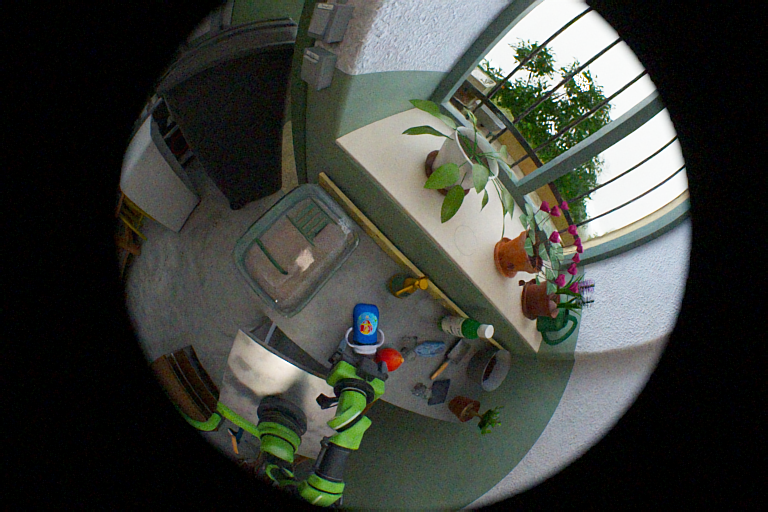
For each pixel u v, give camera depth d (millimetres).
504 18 185
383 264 524
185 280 579
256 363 310
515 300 457
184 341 373
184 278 577
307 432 259
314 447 226
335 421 120
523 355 531
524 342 455
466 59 370
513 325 425
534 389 357
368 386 204
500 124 2629
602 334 245
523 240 378
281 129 689
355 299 457
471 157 359
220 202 906
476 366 480
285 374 342
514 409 339
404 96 418
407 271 532
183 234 650
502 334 507
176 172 434
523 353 517
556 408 206
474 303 476
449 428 432
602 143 249
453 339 536
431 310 539
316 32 133
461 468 178
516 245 403
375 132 421
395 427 581
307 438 242
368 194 435
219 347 584
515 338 470
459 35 253
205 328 570
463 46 314
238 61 202
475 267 420
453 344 530
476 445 272
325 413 332
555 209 275
